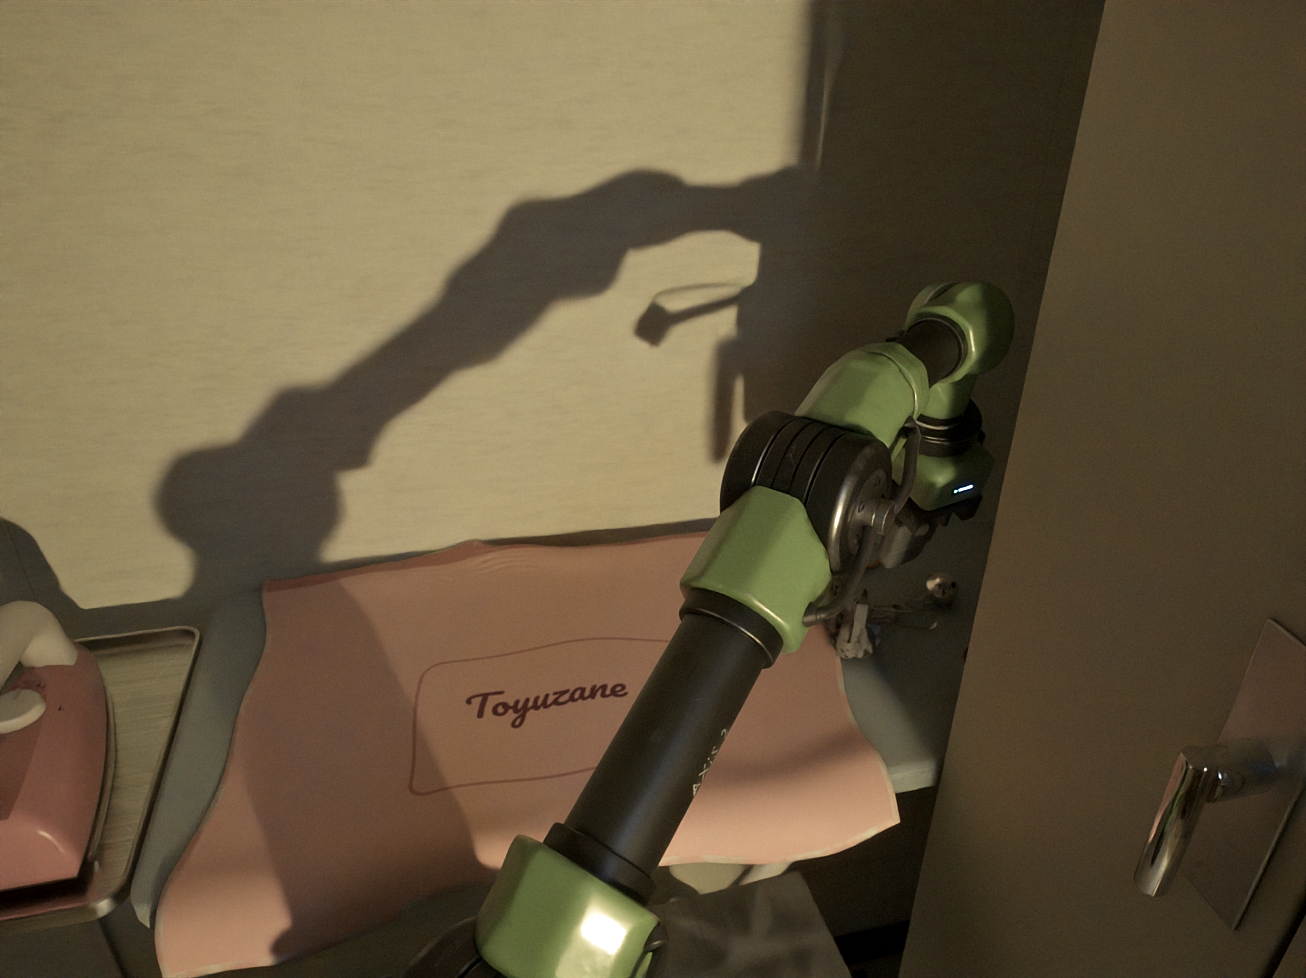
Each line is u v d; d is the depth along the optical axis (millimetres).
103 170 682
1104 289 453
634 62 738
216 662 747
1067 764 523
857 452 408
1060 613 514
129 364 751
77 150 672
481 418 848
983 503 1047
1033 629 541
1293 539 364
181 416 780
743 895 732
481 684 731
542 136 747
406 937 1148
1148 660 450
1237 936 413
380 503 863
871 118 806
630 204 790
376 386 810
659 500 938
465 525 896
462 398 835
